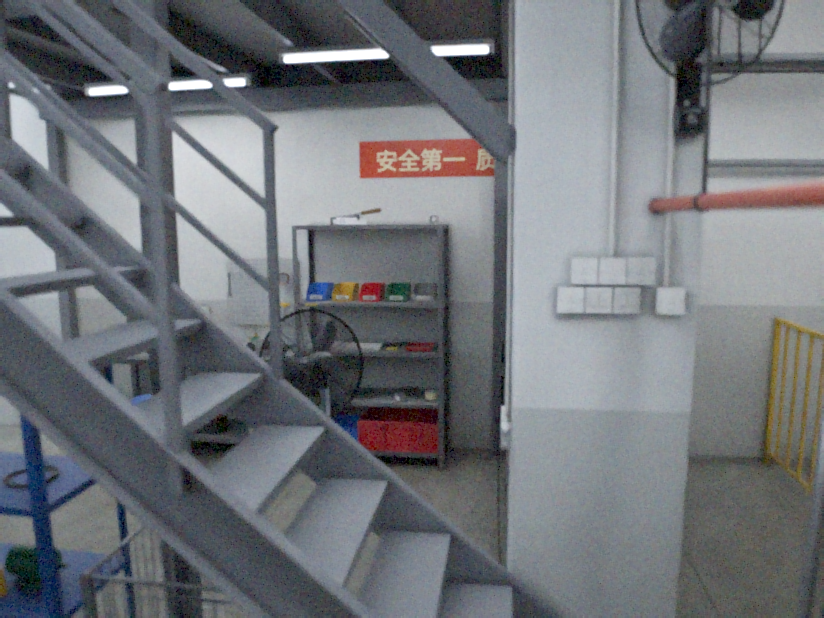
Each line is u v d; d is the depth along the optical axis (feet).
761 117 14.615
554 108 6.716
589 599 7.464
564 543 7.406
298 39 12.112
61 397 5.276
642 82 6.550
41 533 6.502
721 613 9.620
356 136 16.045
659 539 7.236
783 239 14.941
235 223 16.834
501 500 13.823
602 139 6.692
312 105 15.621
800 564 10.910
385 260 16.405
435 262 16.228
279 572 5.219
